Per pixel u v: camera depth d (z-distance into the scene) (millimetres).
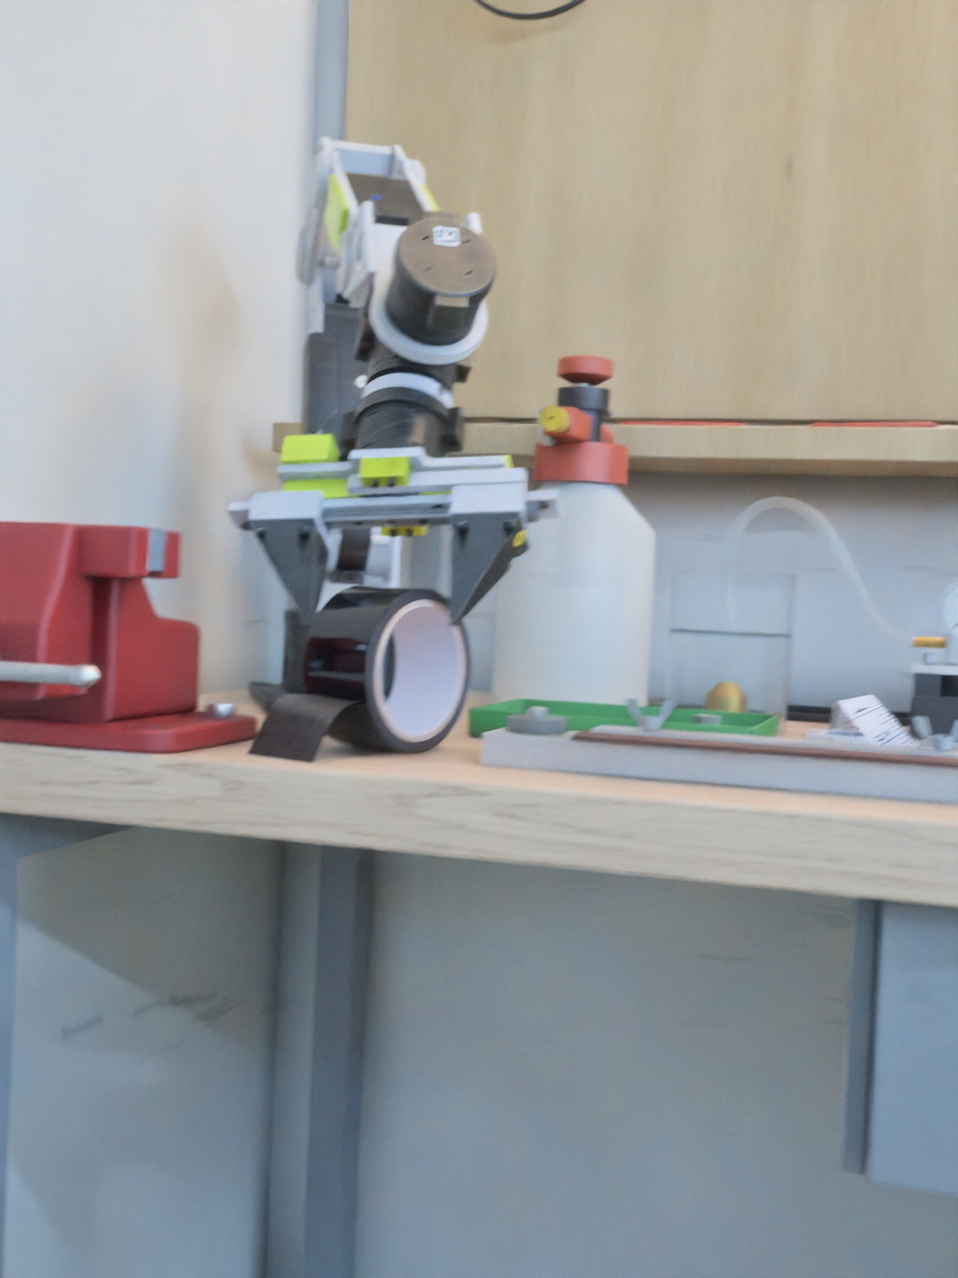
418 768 819
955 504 1369
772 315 1400
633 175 1438
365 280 955
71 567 813
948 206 1352
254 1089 1531
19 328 1090
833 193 1382
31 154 1093
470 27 1487
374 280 946
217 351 1378
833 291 1383
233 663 1440
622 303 1442
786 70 1395
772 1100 1422
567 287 1458
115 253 1207
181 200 1303
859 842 714
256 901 1514
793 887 724
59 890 1175
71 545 812
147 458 1270
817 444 1253
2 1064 926
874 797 780
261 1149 1554
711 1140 1439
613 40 1443
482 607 1505
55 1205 1192
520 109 1472
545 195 1465
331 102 1551
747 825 730
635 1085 1461
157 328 1275
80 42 1146
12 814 923
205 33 1328
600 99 1448
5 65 1059
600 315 1449
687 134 1423
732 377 1411
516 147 1473
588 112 1451
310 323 1231
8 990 928
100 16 1170
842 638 1400
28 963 1140
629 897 1462
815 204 1387
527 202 1470
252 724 925
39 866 1147
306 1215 1488
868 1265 1396
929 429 1226
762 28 1401
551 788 761
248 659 1470
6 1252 1131
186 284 1318
